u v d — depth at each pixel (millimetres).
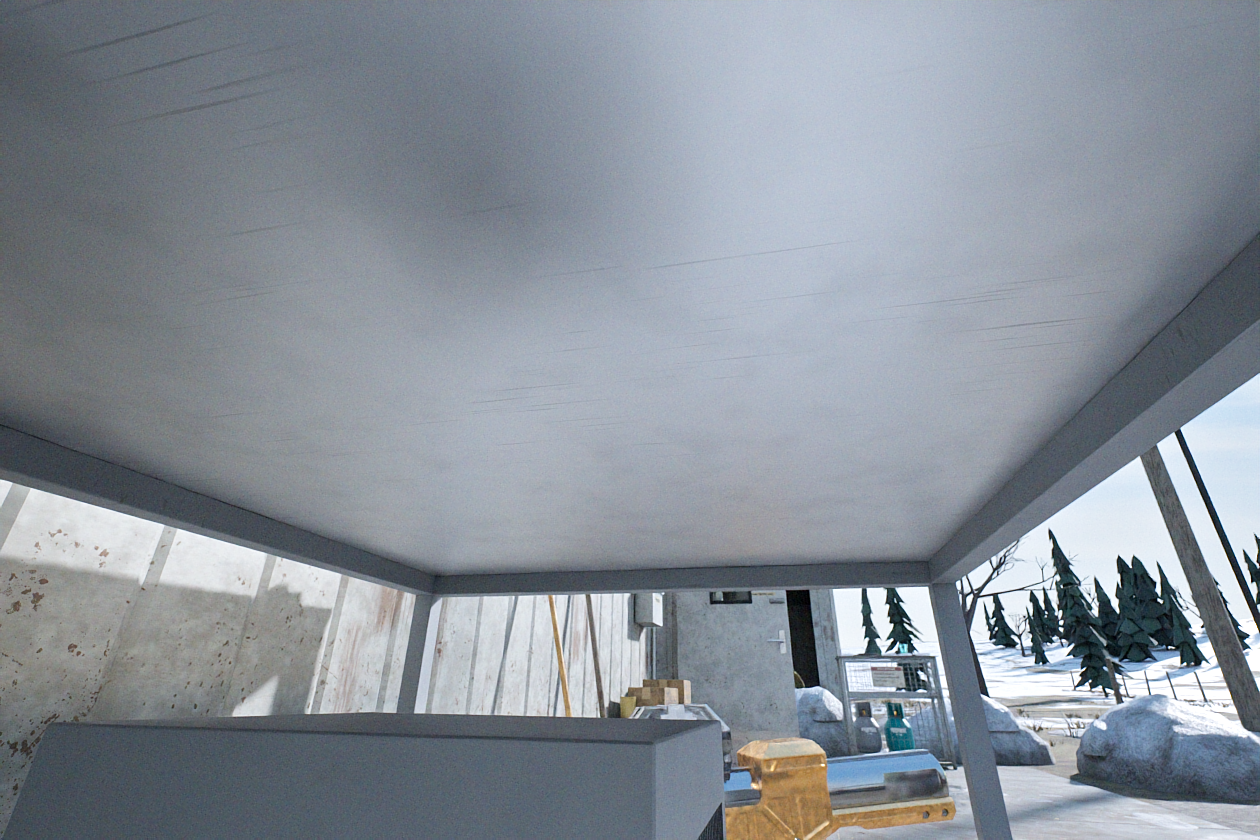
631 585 1365
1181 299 431
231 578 1141
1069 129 304
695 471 773
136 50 274
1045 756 6210
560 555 1250
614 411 614
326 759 325
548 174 335
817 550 1175
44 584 855
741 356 511
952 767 5668
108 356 526
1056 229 369
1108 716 5238
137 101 297
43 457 701
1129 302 435
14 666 813
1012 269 403
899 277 413
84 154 327
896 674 5928
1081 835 2841
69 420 654
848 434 658
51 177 342
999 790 1059
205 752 342
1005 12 253
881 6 252
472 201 355
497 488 849
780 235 377
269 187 347
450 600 1865
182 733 350
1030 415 608
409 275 418
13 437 675
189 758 342
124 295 444
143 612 983
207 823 324
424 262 405
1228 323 399
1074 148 315
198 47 272
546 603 2590
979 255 391
